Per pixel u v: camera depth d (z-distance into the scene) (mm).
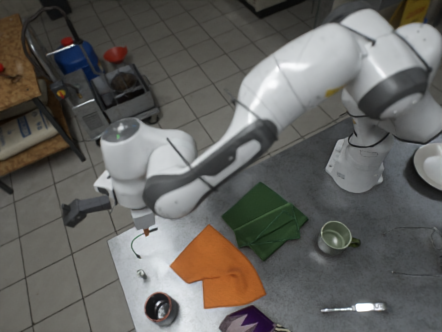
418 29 518
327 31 436
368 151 867
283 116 470
